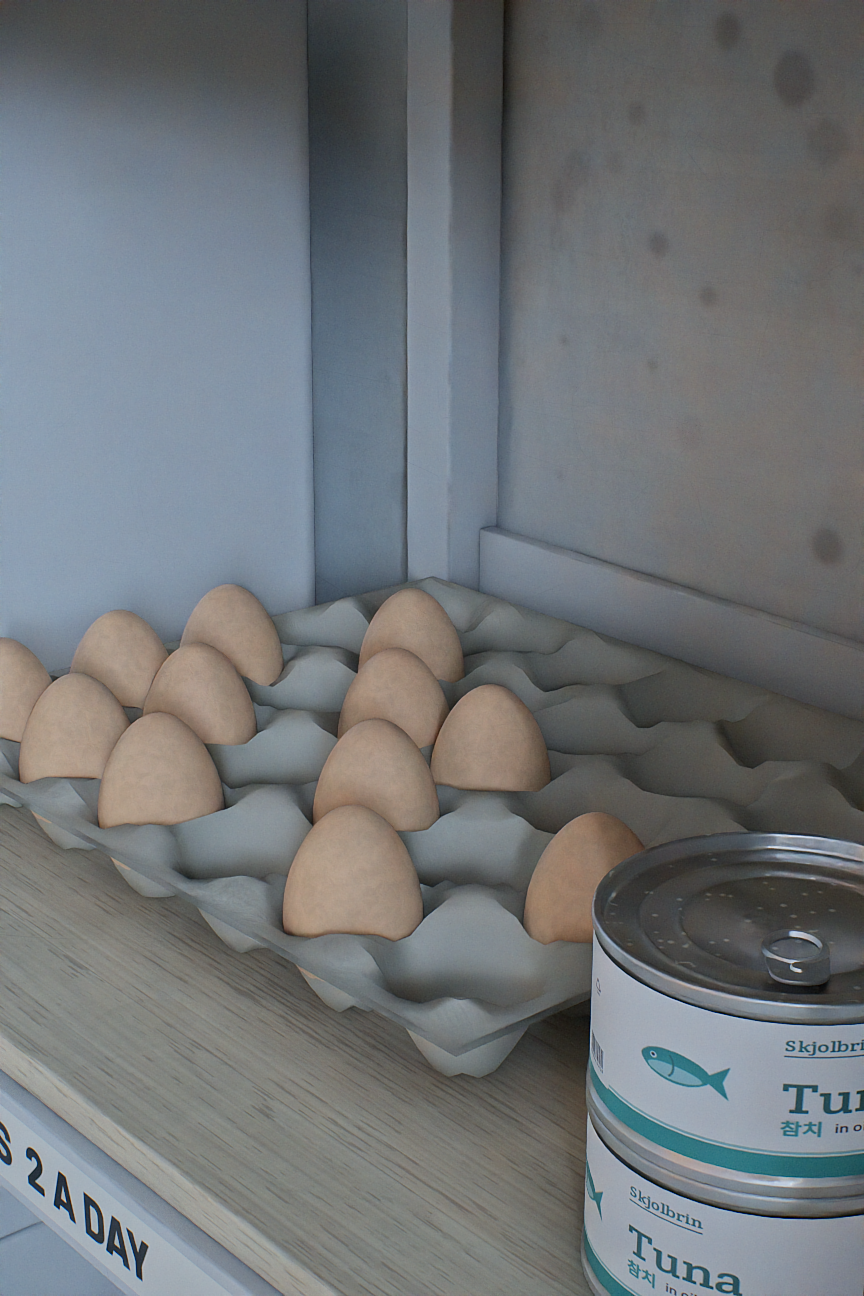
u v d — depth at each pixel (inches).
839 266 30.87
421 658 30.31
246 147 35.25
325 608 33.34
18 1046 22.83
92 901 26.21
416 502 37.42
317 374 41.29
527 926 23.14
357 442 40.75
